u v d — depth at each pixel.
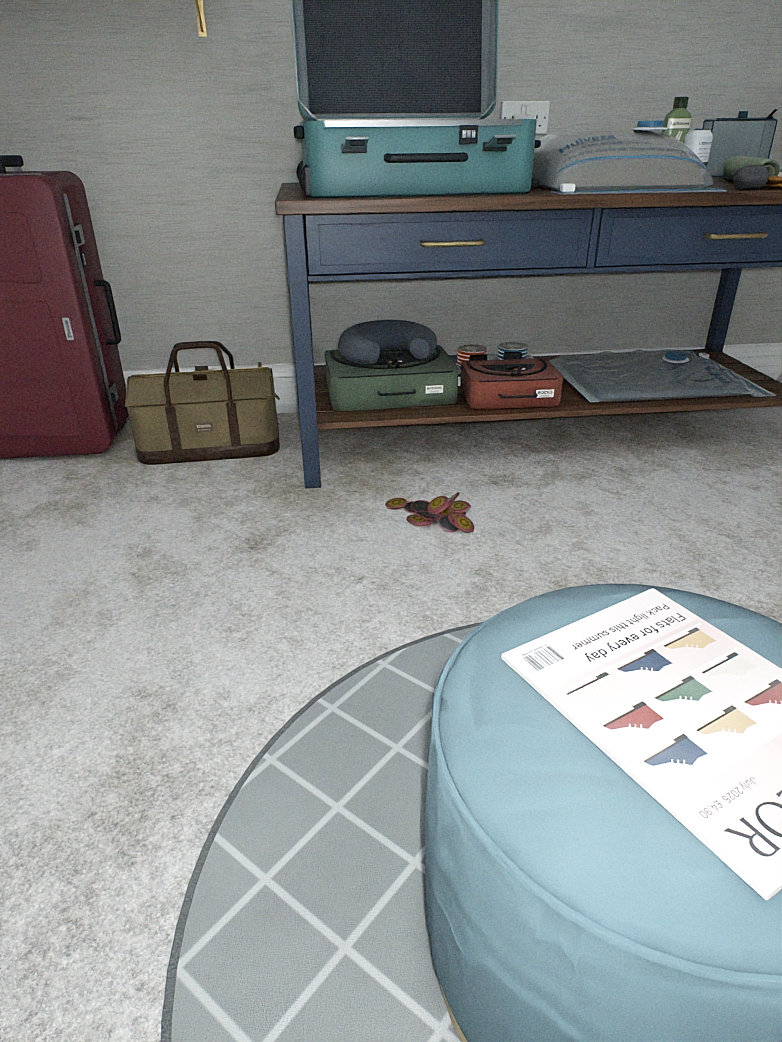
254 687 1.208
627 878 0.476
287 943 0.821
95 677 1.234
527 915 0.508
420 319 2.300
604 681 0.626
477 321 2.325
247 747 1.090
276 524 1.710
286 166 2.033
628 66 2.005
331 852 0.924
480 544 1.618
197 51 1.872
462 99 1.871
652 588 0.750
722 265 1.711
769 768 0.539
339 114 1.847
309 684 1.214
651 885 0.471
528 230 1.615
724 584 1.467
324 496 1.839
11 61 1.837
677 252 1.680
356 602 1.423
